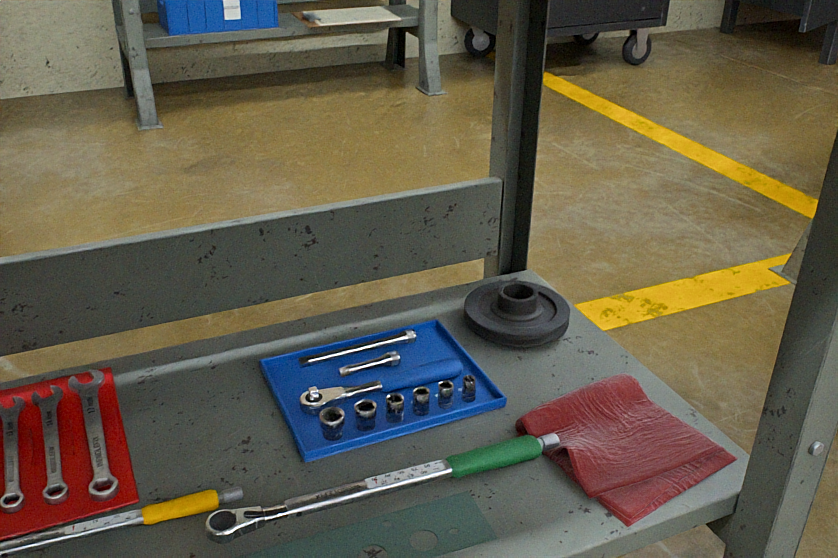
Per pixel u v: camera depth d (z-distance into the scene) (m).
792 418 0.747
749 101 2.818
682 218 1.983
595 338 1.081
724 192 2.125
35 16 2.665
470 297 1.115
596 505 0.818
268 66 3.050
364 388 0.952
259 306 1.603
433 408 0.942
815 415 0.738
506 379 0.999
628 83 2.990
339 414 0.896
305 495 0.793
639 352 1.482
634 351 1.484
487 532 0.783
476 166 2.260
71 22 2.716
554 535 0.783
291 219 1.049
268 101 2.746
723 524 0.870
